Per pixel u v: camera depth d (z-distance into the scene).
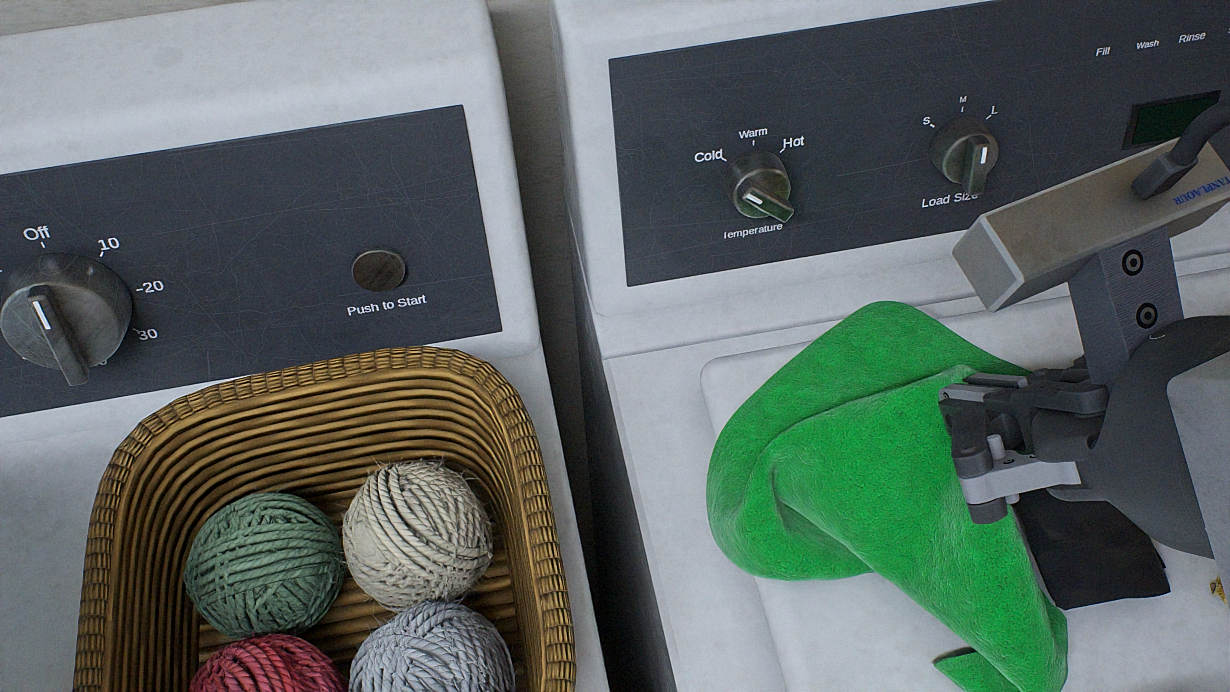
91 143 0.520
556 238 0.846
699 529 0.579
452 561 0.512
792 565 0.523
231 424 0.536
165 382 0.606
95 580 0.474
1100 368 0.390
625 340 0.644
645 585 0.620
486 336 0.627
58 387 0.596
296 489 0.576
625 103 0.569
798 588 0.533
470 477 0.575
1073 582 0.510
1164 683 0.505
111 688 0.456
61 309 0.542
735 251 0.638
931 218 0.648
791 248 0.644
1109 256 0.370
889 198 0.634
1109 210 0.372
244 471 0.558
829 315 0.651
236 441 0.544
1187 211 0.376
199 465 0.543
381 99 0.531
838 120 0.597
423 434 0.563
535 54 0.704
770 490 0.524
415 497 0.517
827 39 0.567
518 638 0.538
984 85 0.600
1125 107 0.624
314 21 0.549
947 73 0.591
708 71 0.566
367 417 0.551
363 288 0.592
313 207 0.558
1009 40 0.586
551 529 0.482
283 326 0.598
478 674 0.476
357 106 0.531
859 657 0.514
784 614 0.527
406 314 0.607
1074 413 0.398
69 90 0.526
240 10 0.555
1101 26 0.590
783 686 0.534
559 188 0.804
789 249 0.644
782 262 0.651
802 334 0.643
